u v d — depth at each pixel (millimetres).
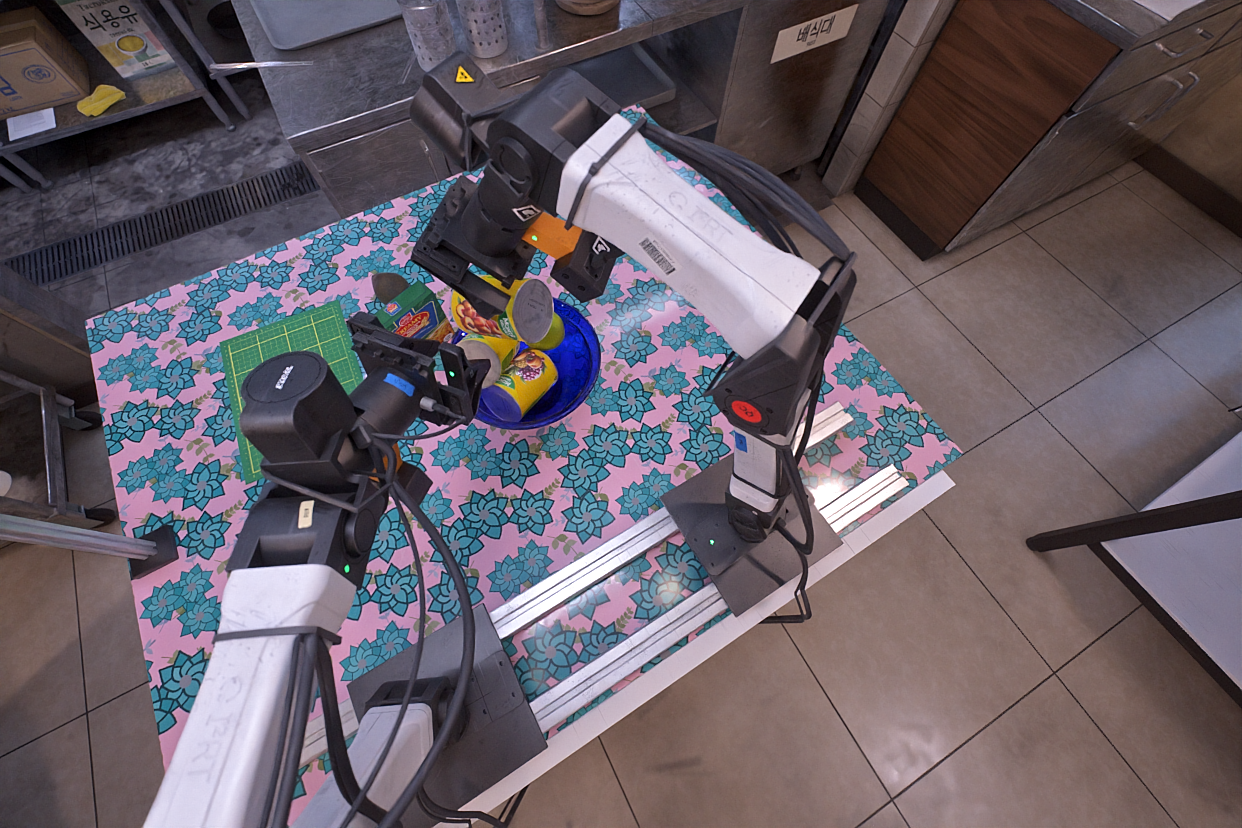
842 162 2002
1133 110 1574
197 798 248
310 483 369
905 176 1867
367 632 703
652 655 656
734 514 620
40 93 1987
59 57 1969
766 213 379
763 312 318
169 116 2314
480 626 665
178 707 664
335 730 310
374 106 1061
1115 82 1321
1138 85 1424
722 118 1594
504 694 623
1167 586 1244
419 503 508
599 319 925
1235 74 1796
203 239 2005
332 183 1143
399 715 286
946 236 1827
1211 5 1229
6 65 1883
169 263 1954
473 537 759
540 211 416
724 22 1385
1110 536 1267
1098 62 1260
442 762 602
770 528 638
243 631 295
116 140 2245
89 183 2133
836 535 716
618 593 726
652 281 962
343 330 910
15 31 1886
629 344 903
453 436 827
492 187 398
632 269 974
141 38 2025
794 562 700
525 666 686
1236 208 1997
